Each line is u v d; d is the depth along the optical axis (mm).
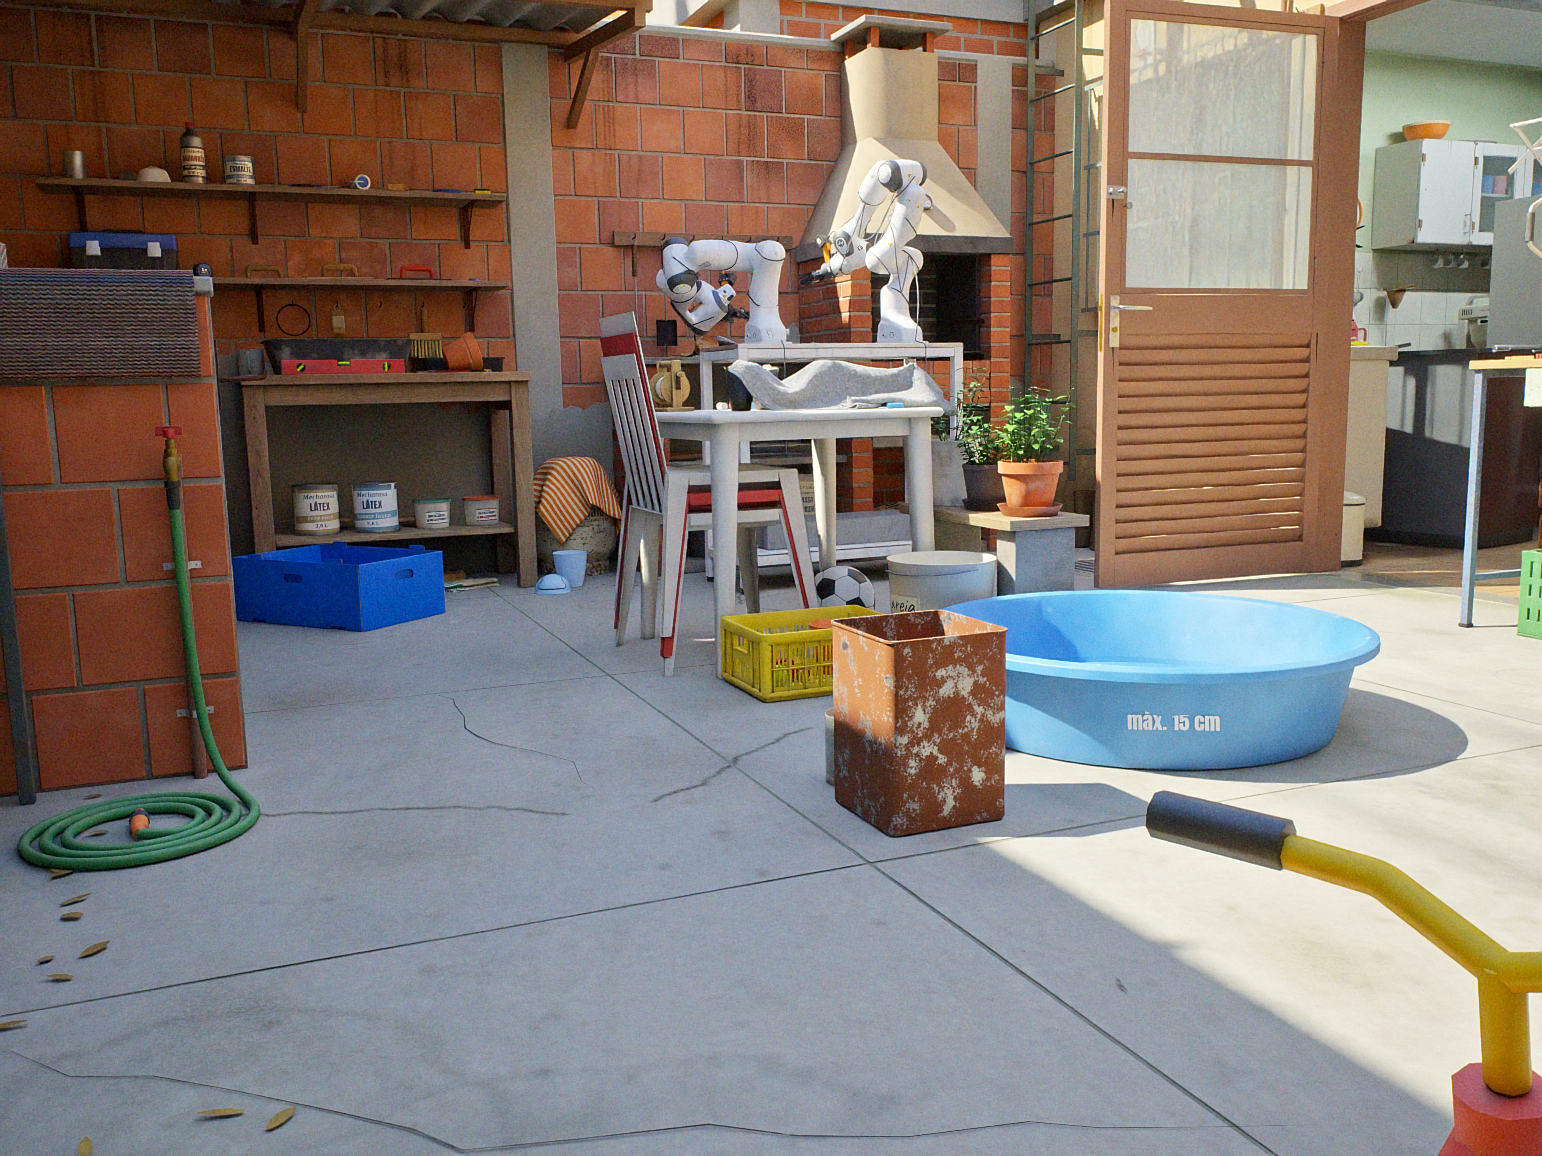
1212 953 1705
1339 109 4791
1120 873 1993
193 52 4886
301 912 1906
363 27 5032
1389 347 5393
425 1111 1368
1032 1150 1274
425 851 2150
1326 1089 1373
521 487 5028
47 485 2458
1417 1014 1532
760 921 1839
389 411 5323
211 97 4929
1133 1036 1494
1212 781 2440
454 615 4478
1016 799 2360
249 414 4619
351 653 3851
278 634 4185
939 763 2179
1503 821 2188
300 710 3152
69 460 2463
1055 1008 1565
